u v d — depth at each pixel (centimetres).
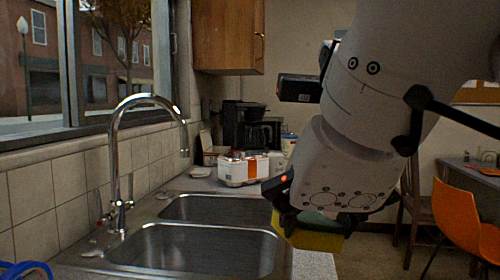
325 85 24.3
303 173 27.7
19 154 58.1
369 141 21.8
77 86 83.5
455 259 234.7
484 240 171.4
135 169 99.8
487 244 167.3
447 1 14.9
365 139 21.8
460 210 152.5
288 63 276.1
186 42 148.7
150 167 110.0
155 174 114.0
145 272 60.9
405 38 17.0
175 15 146.1
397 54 17.9
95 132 89.9
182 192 110.9
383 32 17.8
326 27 267.2
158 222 84.9
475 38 16.1
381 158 24.2
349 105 21.3
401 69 18.2
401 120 20.0
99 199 70.9
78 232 73.7
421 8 15.6
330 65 24.3
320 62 29.0
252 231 80.8
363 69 19.5
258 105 168.6
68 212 70.3
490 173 198.9
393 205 277.9
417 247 255.4
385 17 17.1
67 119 85.4
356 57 19.9
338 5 263.4
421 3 15.5
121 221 78.1
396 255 243.0
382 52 18.4
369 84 19.5
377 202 30.8
